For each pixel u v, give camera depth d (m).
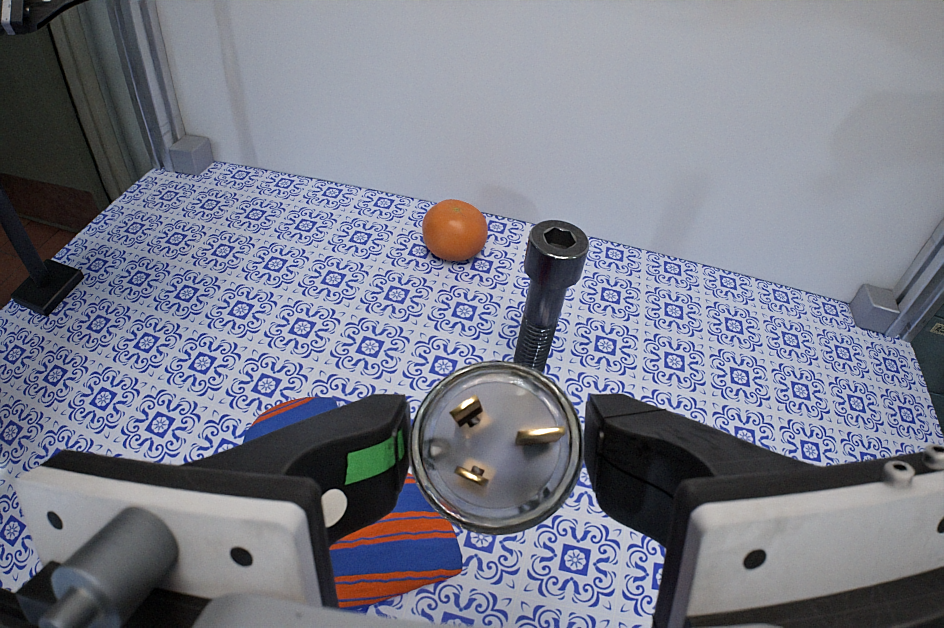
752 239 0.505
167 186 0.579
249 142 0.588
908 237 0.443
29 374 0.374
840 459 0.378
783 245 0.498
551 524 0.336
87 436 0.344
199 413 0.372
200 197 0.566
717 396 0.421
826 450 0.384
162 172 0.600
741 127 0.430
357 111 0.526
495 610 0.293
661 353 0.451
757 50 0.380
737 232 0.505
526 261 0.344
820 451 0.383
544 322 0.373
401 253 0.519
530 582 0.307
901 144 0.387
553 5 0.405
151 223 0.528
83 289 0.450
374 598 0.283
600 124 0.469
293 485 0.059
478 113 0.495
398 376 0.415
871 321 0.482
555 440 0.109
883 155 0.400
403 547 0.308
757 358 0.454
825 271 0.502
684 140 0.456
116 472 0.058
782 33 0.364
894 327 0.475
